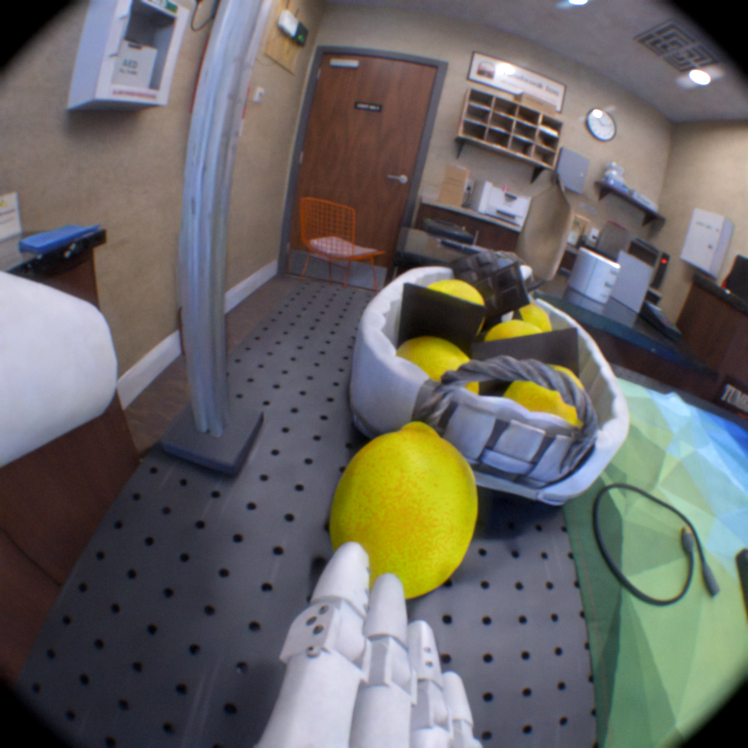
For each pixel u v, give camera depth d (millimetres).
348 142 2203
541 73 1621
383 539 134
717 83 631
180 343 1579
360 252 2048
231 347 1768
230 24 86
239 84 112
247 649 121
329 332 405
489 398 195
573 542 206
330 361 353
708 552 188
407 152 2204
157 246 1200
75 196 650
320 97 1998
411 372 202
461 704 65
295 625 58
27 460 368
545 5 920
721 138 991
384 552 132
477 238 2079
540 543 205
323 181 2397
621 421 204
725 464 329
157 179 1023
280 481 217
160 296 1339
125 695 74
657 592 161
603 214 2172
